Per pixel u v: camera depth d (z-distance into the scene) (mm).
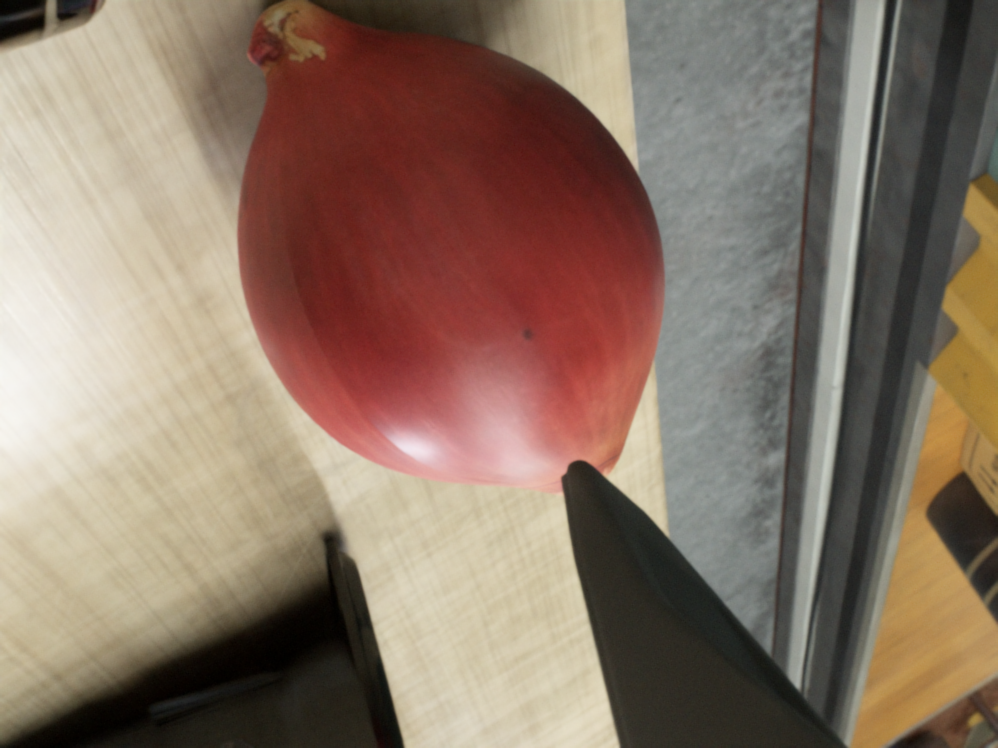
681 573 165
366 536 424
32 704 399
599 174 255
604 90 329
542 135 251
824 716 3666
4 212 267
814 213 2085
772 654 3680
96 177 272
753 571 3130
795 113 1907
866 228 1993
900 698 3429
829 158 1952
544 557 498
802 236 2174
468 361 246
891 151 1866
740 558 3031
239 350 331
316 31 258
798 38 1788
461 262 243
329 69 256
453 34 292
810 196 2068
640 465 483
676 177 1876
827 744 117
